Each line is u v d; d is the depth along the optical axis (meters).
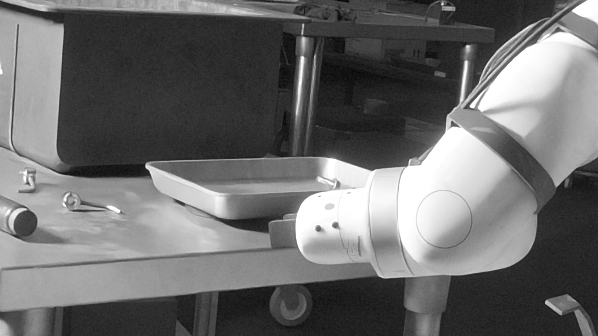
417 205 0.881
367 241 0.938
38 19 1.619
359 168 1.631
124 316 3.057
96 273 1.255
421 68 7.425
